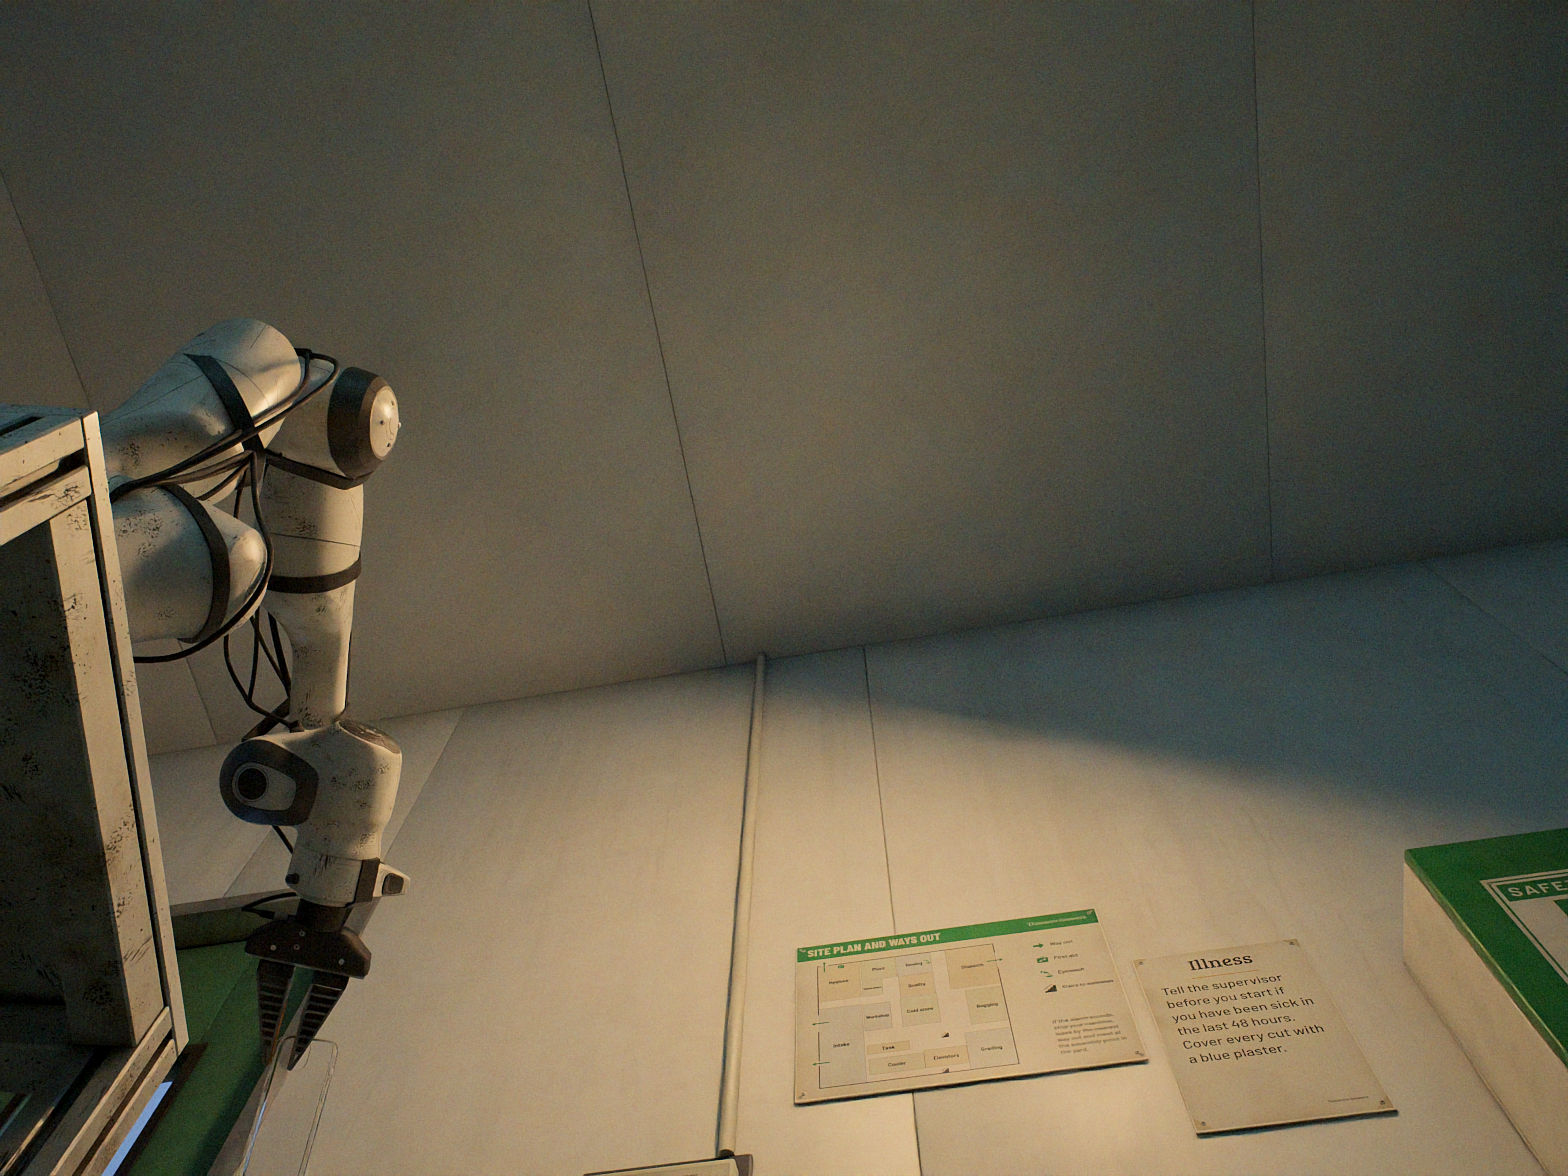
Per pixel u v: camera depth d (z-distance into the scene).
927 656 2.665
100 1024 0.716
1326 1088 1.425
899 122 2.375
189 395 1.087
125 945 0.703
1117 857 1.901
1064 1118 1.460
